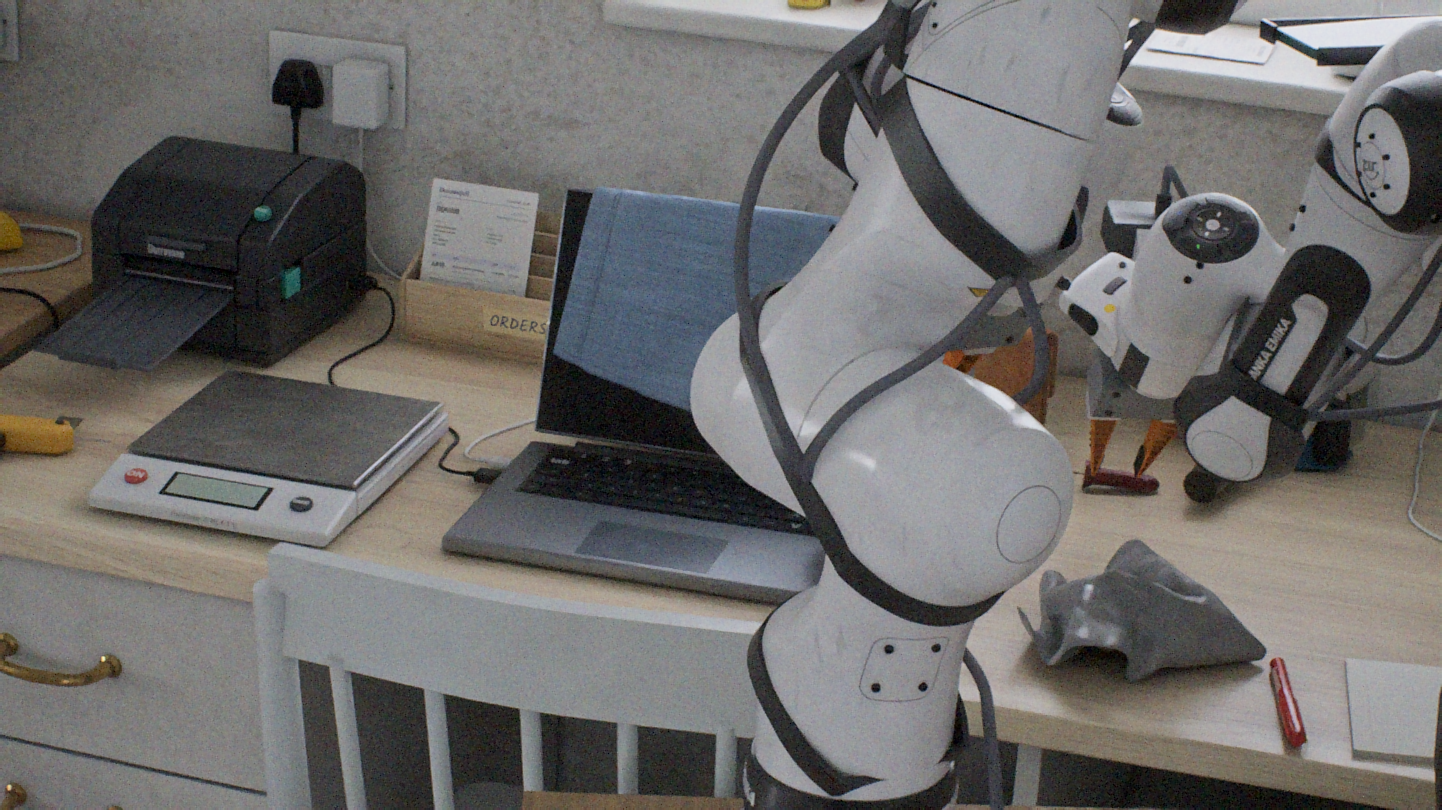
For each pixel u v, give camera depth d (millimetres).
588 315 2484
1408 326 2641
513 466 2443
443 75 2852
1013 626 2234
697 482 2425
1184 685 2151
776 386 1587
